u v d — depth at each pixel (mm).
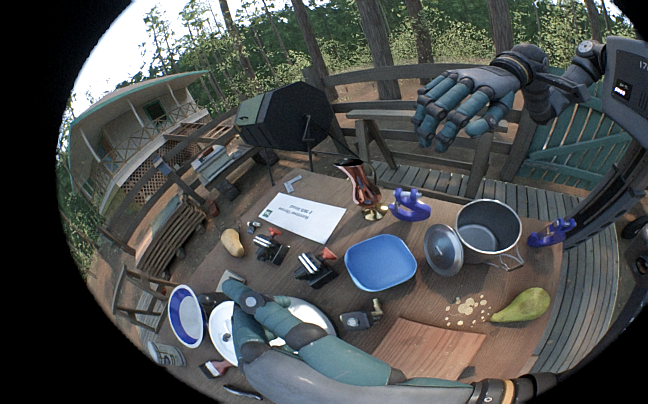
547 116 267
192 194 1642
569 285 398
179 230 1114
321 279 247
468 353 92
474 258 201
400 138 1521
